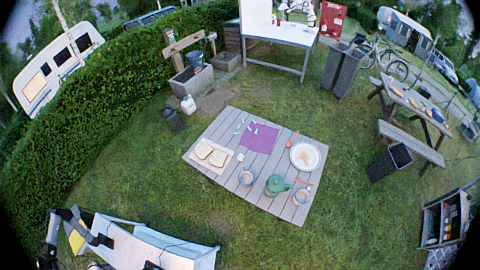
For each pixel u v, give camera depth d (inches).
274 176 26.96
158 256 20.15
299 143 38.07
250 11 94.68
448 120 59.54
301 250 38.65
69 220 12.14
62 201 40.10
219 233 45.80
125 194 54.64
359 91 94.07
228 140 41.27
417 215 29.69
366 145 63.81
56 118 37.18
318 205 49.37
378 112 78.47
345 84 75.10
